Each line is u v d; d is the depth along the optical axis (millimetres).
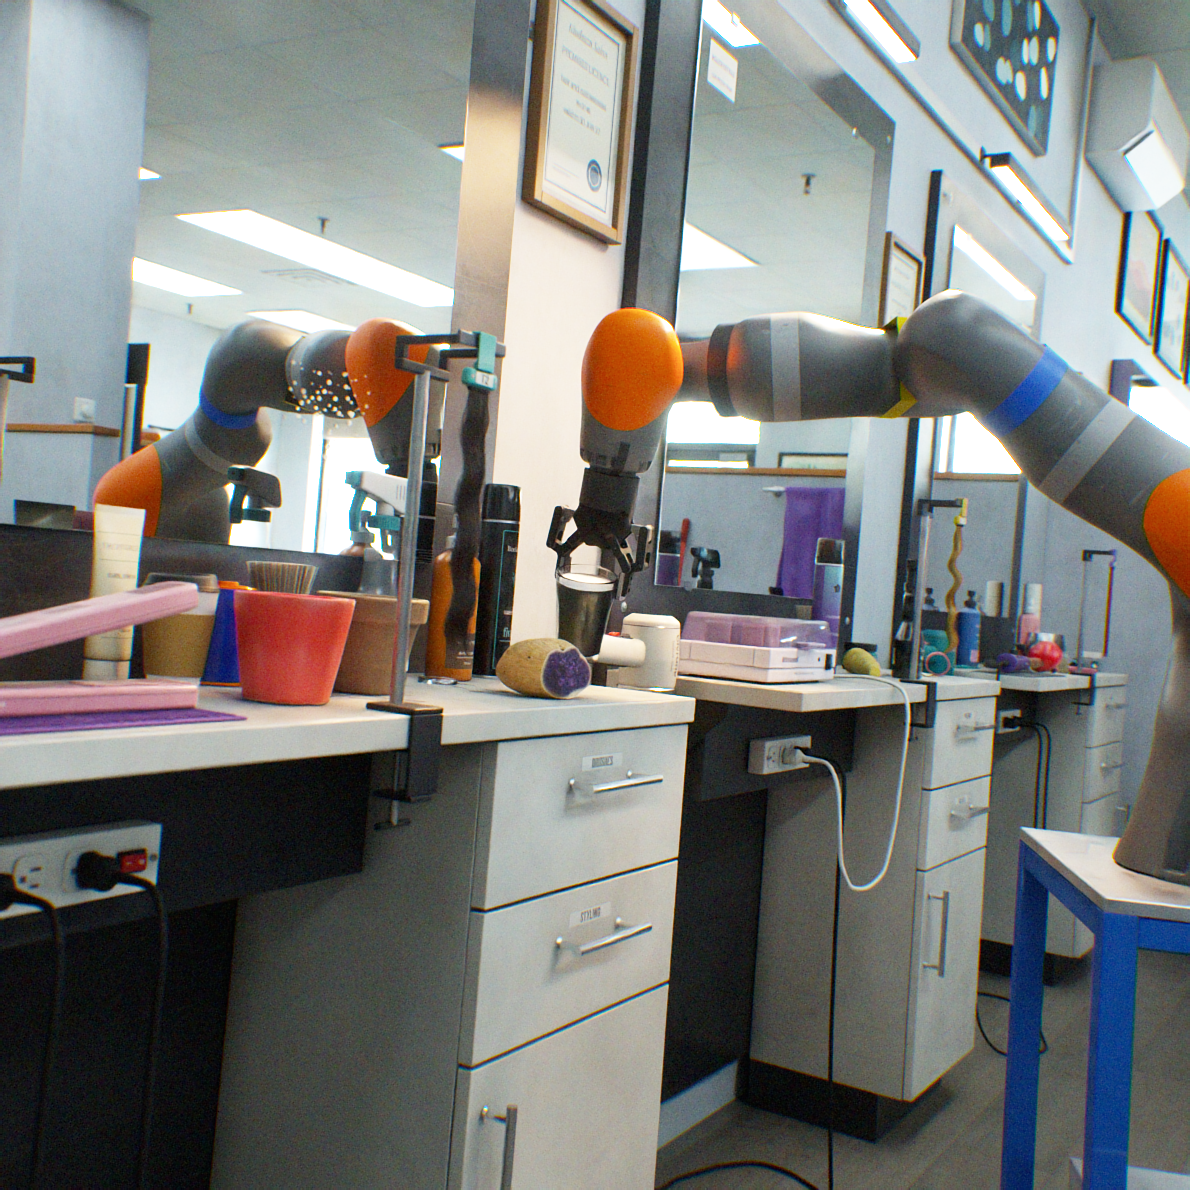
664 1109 2524
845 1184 2437
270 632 1216
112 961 1387
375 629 1377
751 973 2757
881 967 2637
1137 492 1603
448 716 1277
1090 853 1710
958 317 1632
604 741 1542
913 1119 2773
